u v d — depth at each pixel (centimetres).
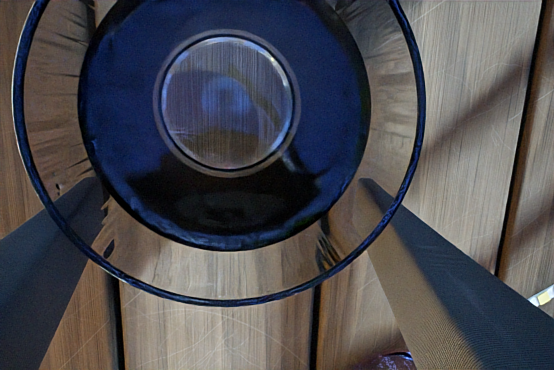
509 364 5.7
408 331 8.1
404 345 24.8
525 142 22.8
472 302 6.8
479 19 20.5
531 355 5.9
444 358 6.7
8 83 18.2
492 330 6.3
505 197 23.2
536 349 6.0
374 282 23.4
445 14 20.2
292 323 23.3
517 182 23.4
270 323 23.1
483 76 21.2
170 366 22.9
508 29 20.8
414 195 22.4
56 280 7.9
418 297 7.6
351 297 23.4
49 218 8.4
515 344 6.0
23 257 7.2
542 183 23.3
